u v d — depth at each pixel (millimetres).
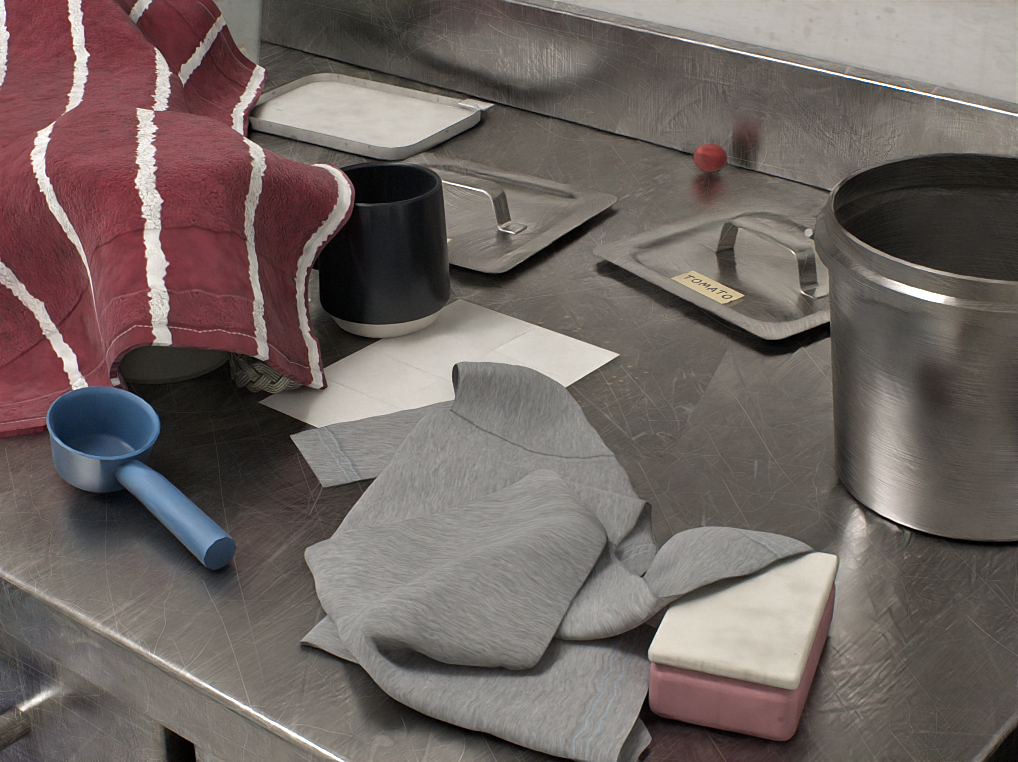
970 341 859
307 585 892
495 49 1496
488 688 806
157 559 912
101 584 893
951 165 987
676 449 1007
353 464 990
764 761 773
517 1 1464
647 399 1059
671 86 1397
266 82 1568
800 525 938
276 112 1487
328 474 981
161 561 911
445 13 1516
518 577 842
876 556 912
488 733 791
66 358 1058
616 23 1410
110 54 1362
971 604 874
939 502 913
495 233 1272
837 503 957
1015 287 838
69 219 1021
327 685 821
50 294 1055
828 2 1332
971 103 1243
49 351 1062
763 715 776
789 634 789
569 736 769
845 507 953
